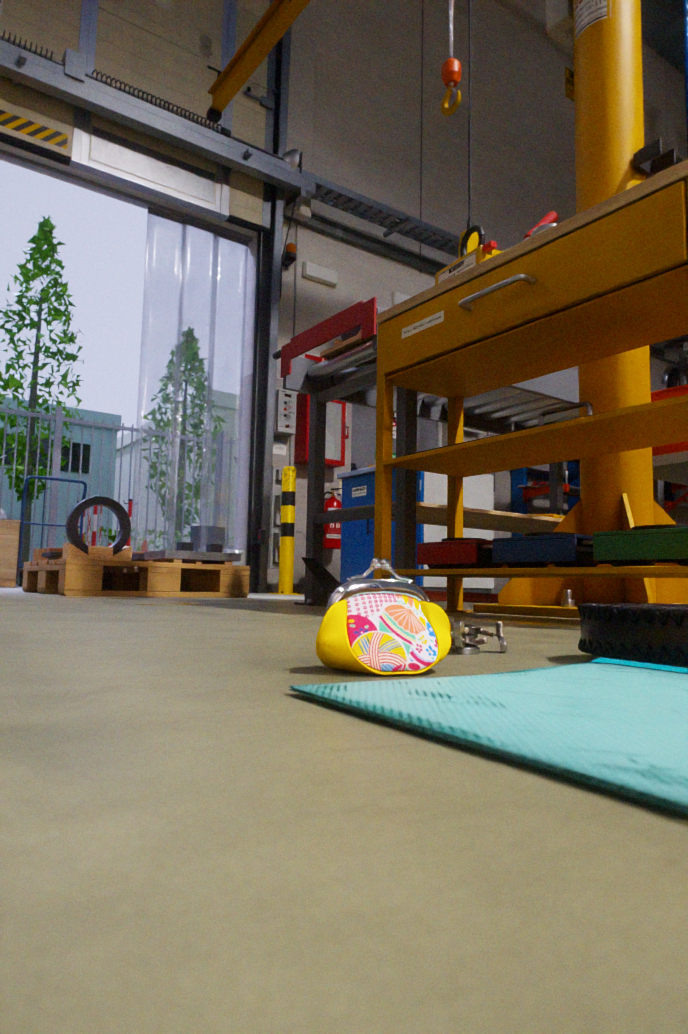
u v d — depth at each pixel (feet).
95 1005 0.303
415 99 21.279
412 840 0.511
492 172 23.133
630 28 5.830
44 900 0.402
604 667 1.494
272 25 11.376
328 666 1.516
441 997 0.315
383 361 5.474
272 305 17.048
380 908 0.401
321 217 18.609
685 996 0.320
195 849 0.484
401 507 5.839
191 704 1.067
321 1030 0.290
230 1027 0.290
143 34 15.720
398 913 0.396
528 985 0.326
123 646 2.008
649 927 0.386
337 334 6.197
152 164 15.610
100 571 8.951
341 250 19.174
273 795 0.613
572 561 4.211
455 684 1.189
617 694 1.114
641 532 3.842
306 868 0.456
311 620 3.798
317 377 7.000
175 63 16.132
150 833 0.513
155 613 4.243
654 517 5.596
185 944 0.356
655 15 28.018
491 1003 0.311
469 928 0.380
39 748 0.766
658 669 1.416
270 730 0.888
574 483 23.939
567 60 26.120
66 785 0.629
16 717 0.936
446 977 0.331
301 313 18.244
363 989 0.320
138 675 1.387
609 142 5.726
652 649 1.615
